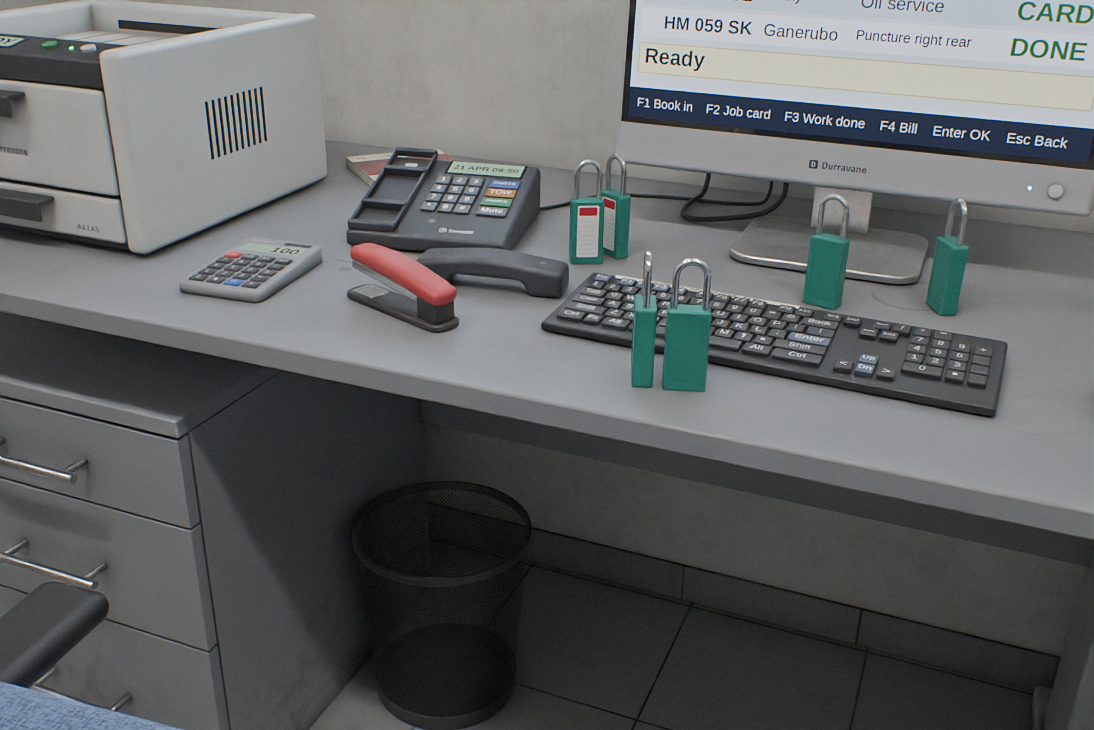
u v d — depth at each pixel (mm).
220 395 1258
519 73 1637
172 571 1294
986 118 1171
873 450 873
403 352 1031
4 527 1388
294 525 1458
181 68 1245
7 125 1248
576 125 1635
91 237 1267
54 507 1333
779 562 1798
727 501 1790
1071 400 963
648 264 926
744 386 977
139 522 1282
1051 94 1141
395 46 1699
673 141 1310
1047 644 1670
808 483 1538
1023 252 1337
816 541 1755
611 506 1884
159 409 1217
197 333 1070
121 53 1159
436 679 1547
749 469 1566
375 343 1049
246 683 1417
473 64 1660
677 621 1839
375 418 1616
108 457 1258
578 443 1662
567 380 982
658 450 1612
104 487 1281
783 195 1388
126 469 1254
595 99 1607
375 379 1006
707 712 1642
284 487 1418
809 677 1718
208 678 1348
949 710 1656
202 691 1363
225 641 1355
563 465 1889
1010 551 1634
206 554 1289
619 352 1040
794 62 1228
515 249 1313
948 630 1721
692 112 1290
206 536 1280
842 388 977
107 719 260
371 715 1624
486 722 1615
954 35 1158
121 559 1322
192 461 1235
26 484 1340
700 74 1272
